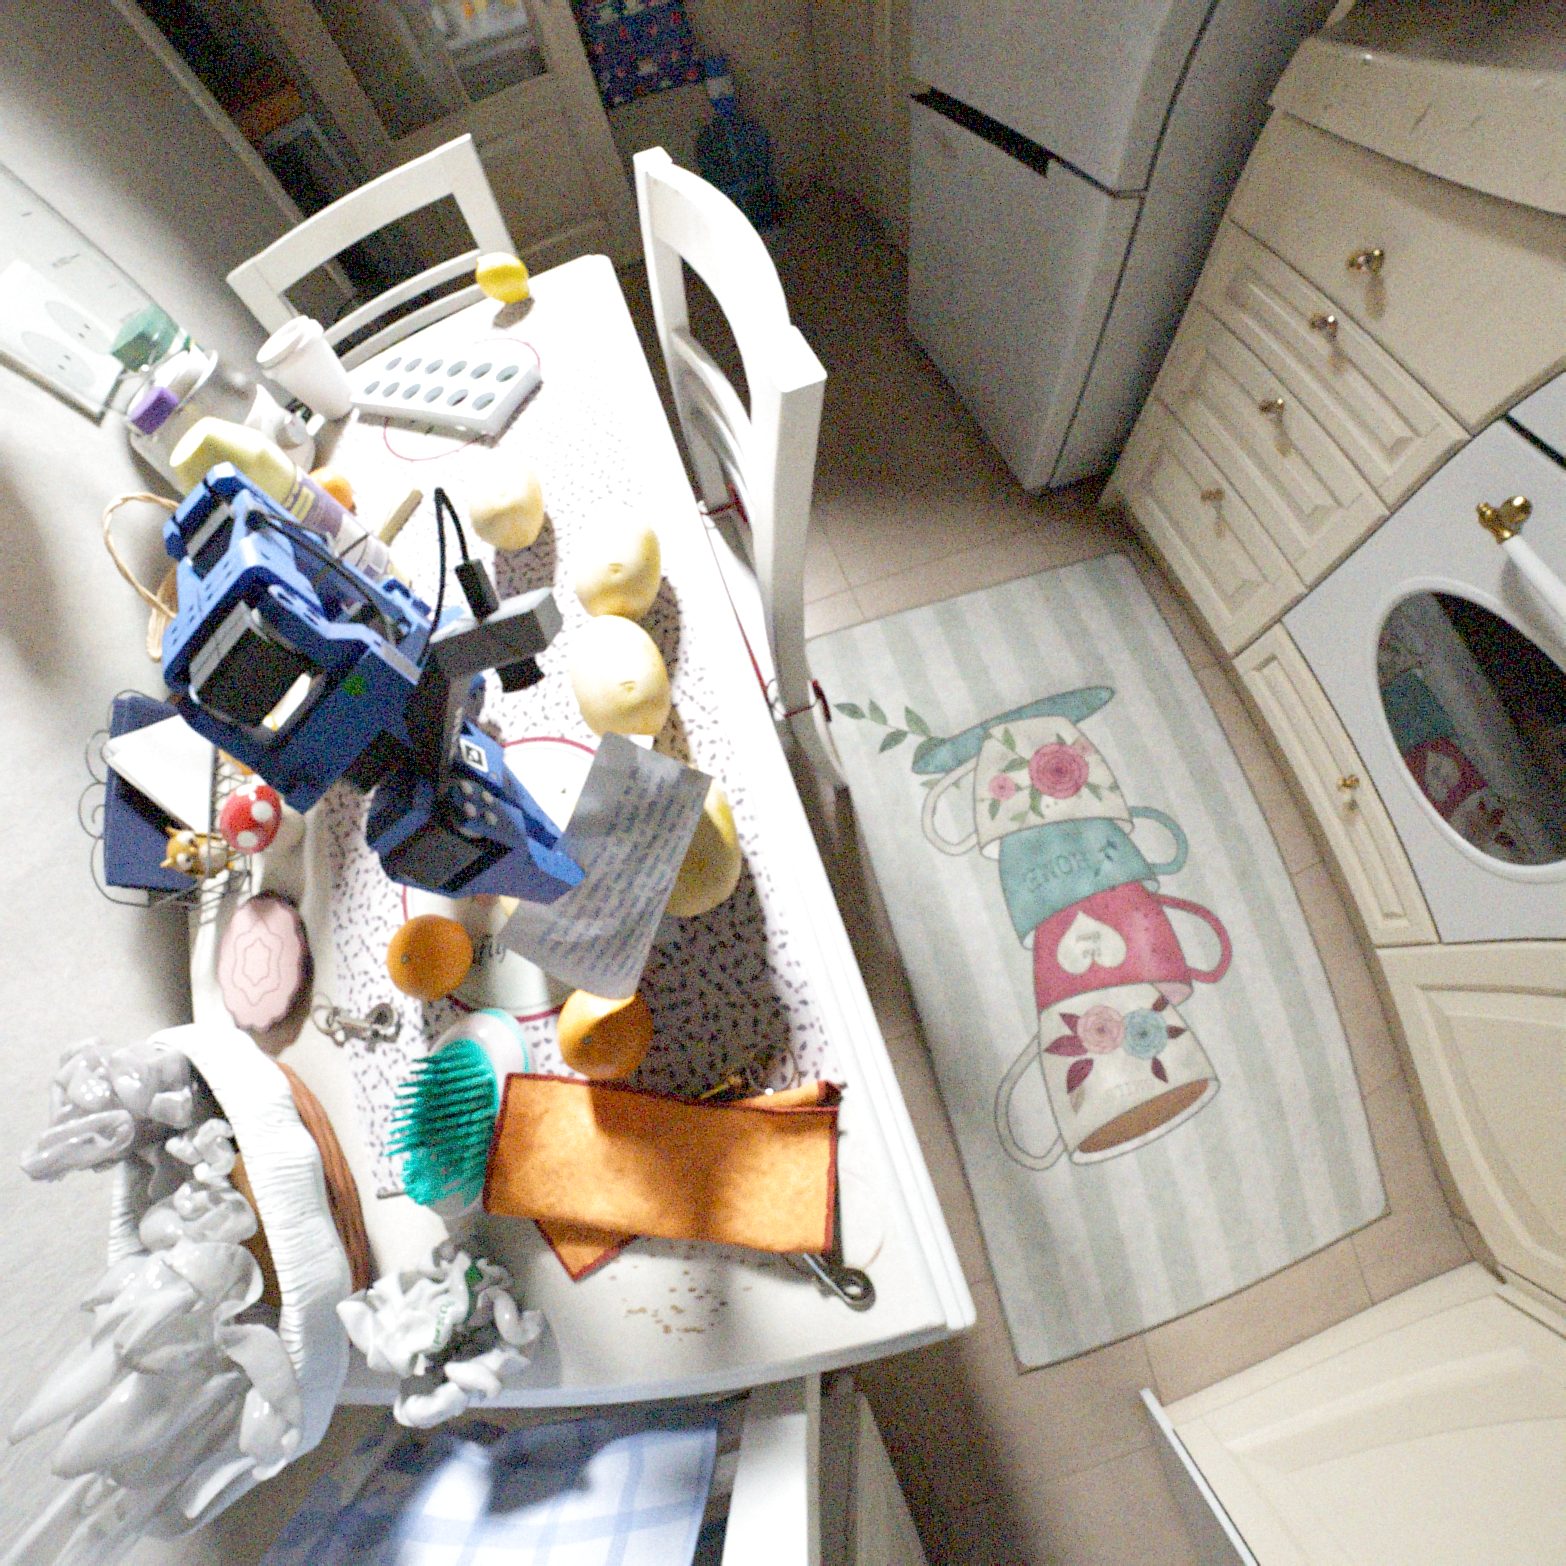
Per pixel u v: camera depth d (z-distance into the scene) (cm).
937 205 103.4
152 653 45.8
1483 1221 64.1
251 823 39.6
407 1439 33.1
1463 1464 50.7
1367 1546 47.7
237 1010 39.6
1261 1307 76.1
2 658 32.9
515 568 49.4
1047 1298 84.0
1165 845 103.5
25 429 37.2
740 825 39.5
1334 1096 84.9
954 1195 92.2
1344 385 56.4
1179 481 97.3
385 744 18.7
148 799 42.1
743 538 137.9
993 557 126.8
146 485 50.6
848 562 131.7
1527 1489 48.9
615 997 32.5
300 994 40.8
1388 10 40.2
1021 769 111.9
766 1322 30.3
